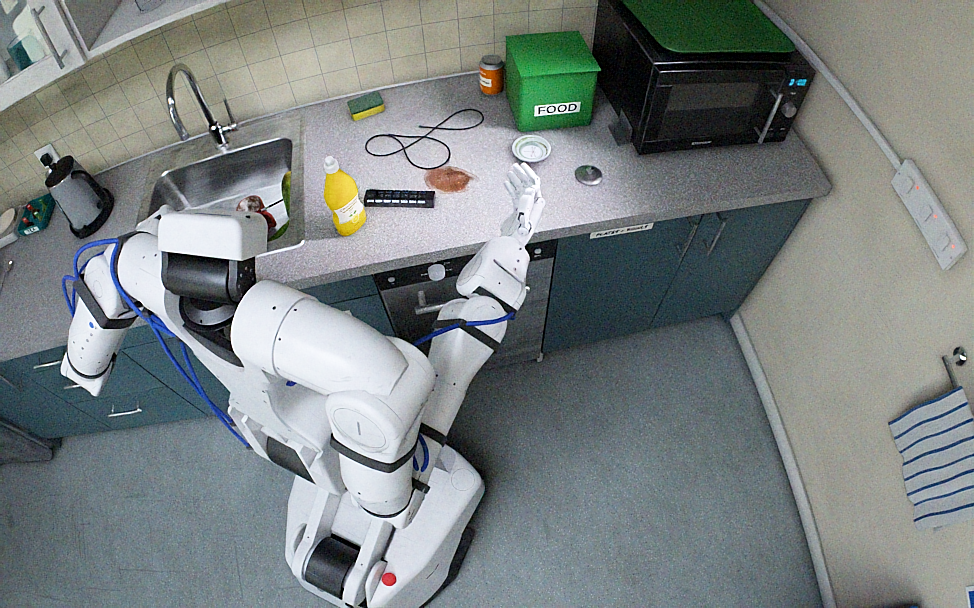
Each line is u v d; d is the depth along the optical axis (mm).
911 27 822
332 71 1385
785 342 1732
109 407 1577
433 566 1397
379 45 1350
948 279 925
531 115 1321
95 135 1264
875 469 1267
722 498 1757
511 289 878
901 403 1145
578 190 1273
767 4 1338
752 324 1949
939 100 821
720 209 1287
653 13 1200
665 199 1261
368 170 1317
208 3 821
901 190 1009
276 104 1426
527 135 1335
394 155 1341
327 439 811
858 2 962
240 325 550
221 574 1618
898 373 1152
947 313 943
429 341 1628
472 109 1417
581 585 1631
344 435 585
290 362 543
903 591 1078
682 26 1173
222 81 1293
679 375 2002
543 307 1599
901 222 1062
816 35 1177
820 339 1517
